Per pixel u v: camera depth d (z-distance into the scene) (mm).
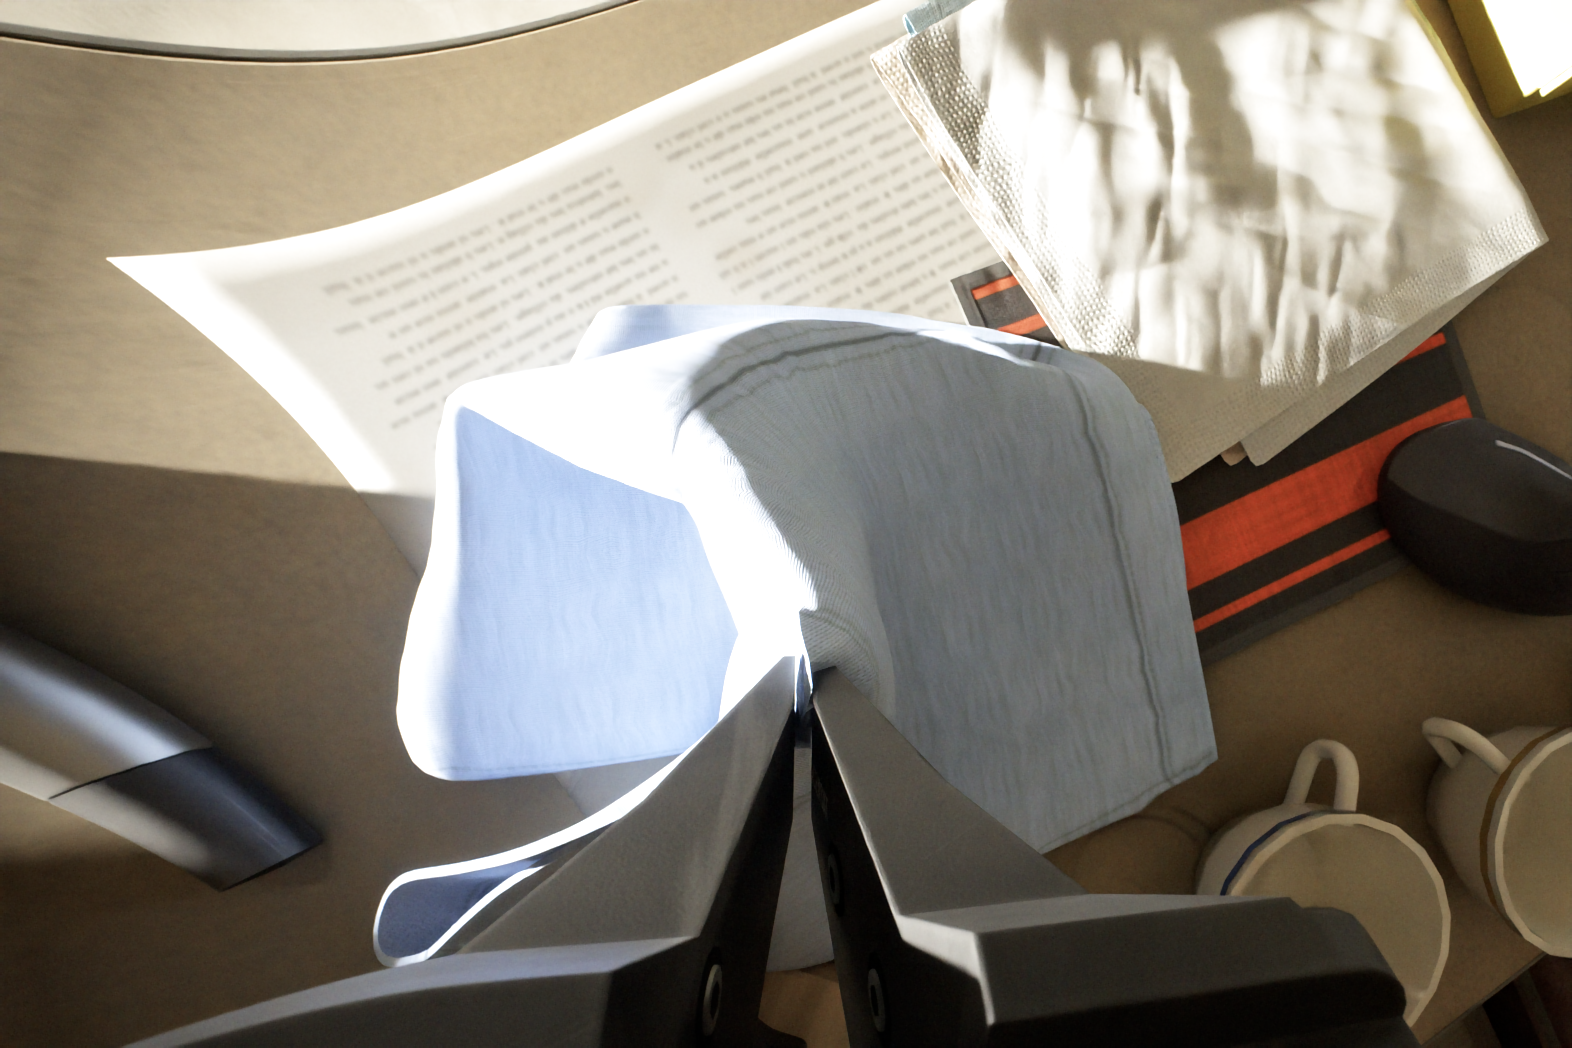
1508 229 318
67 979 235
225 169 234
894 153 277
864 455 257
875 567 255
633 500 249
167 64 233
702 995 66
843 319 272
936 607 280
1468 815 297
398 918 201
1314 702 326
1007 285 284
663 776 132
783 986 262
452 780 235
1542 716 353
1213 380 292
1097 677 294
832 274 273
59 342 229
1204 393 292
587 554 242
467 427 217
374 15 851
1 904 232
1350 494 321
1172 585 289
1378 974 55
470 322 247
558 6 885
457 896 209
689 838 76
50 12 816
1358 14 302
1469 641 343
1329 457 318
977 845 80
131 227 231
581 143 252
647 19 256
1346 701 329
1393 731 335
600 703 245
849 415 255
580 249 254
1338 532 320
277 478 237
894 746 96
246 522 236
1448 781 319
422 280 243
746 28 264
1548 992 425
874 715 103
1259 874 318
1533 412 346
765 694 105
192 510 234
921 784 89
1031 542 281
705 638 255
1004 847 80
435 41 244
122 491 231
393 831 247
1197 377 291
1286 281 296
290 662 239
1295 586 316
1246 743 319
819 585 130
